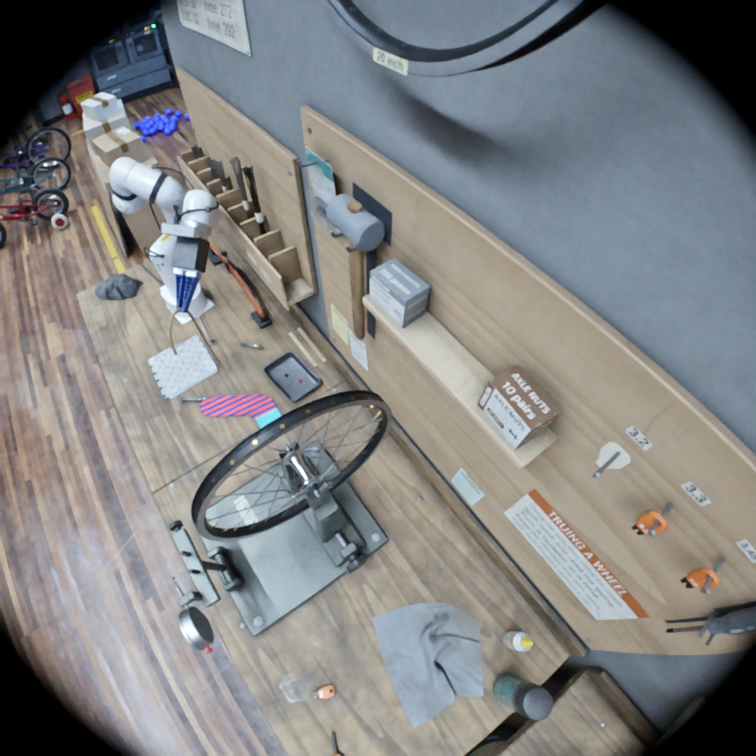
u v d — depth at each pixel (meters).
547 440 0.512
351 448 1.112
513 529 0.780
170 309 1.359
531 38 0.215
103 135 2.277
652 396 0.361
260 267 1.050
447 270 0.529
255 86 0.734
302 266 1.022
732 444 0.312
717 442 0.322
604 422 0.432
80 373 2.222
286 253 0.980
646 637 0.562
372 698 0.802
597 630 0.691
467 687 0.815
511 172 0.382
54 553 1.686
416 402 0.858
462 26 0.327
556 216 0.367
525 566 0.824
